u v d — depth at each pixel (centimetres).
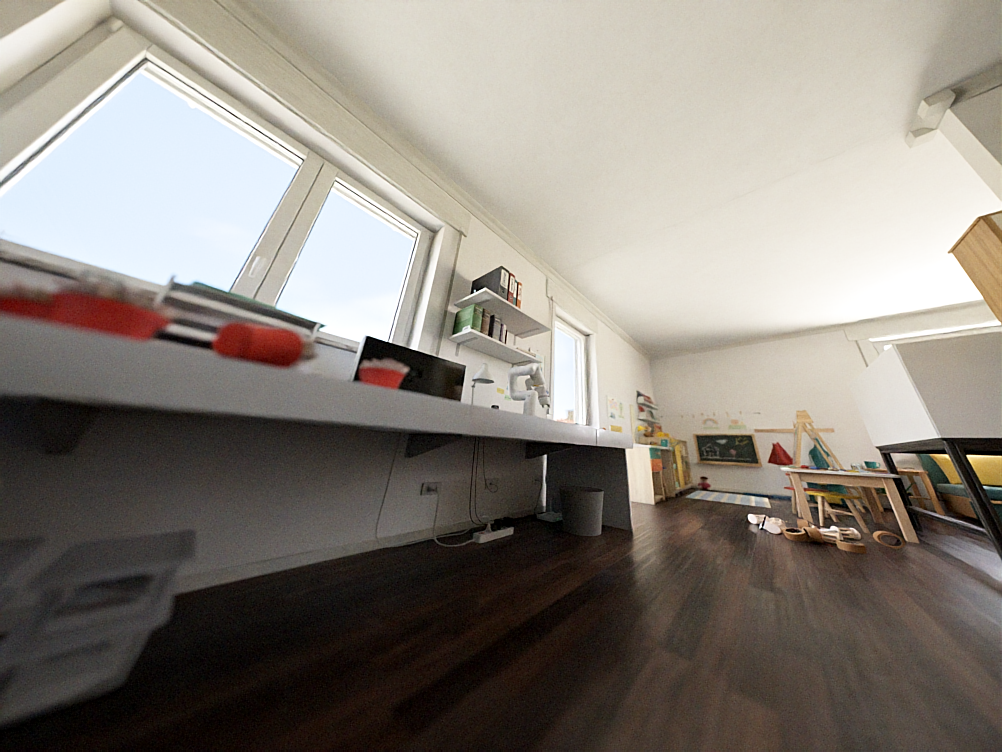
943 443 144.8
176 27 105.5
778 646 69.1
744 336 424.6
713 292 315.8
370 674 55.1
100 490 74.4
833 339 379.6
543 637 68.4
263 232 124.6
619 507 176.2
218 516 88.9
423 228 191.8
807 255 252.8
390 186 166.0
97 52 96.8
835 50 126.7
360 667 56.7
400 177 168.8
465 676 55.7
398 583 91.5
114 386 38.7
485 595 86.6
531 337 245.3
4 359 33.3
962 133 136.2
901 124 153.0
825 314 351.3
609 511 179.2
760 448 390.6
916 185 185.6
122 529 75.6
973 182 182.0
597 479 190.9
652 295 327.3
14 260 70.2
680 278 293.7
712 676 58.6
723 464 403.6
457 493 156.8
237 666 55.5
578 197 205.8
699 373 471.2
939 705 54.1
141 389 40.4
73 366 36.7
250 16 122.9
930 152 165.9
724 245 245.5
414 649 62.4
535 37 127.0
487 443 181.3
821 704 53.0
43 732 41.9
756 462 387.6
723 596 93.0
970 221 210.6
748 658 64.4
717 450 420.0
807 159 172.8
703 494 349.3
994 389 138.3
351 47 133.0
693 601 88.8
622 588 95.2
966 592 104.6
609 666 60.1
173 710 46.1
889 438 199.6
